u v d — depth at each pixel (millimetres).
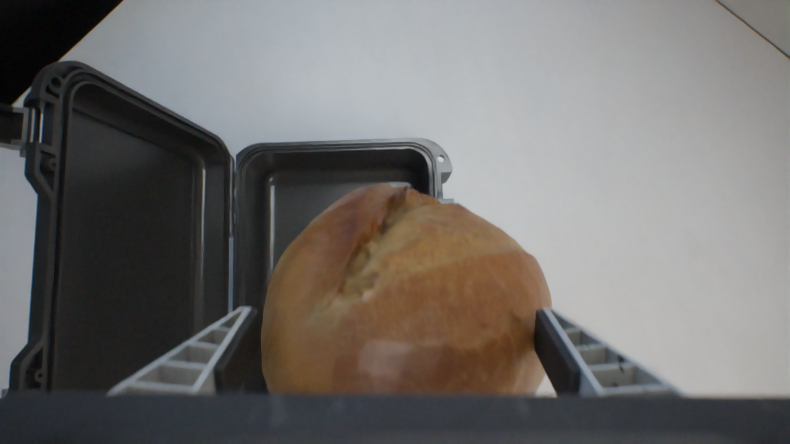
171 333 463
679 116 609
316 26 625
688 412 74
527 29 625
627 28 625
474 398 77
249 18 626
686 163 601
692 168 600
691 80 616
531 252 585
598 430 70
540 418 72
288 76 615
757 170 600
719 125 607
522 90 613
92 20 690
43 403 76
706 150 603
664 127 607
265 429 70
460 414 73
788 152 603
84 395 78
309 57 619
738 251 586
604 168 600
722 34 624
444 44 622
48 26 643
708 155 602
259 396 77
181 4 629
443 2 630
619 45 622
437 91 613
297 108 610
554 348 132
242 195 527
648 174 599
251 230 538
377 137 605
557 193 595
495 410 74
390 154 548
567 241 587
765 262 584
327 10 628
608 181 597
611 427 71
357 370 126
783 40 610
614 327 573
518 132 606
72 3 644
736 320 574
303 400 77
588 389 114
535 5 630
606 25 626
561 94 613
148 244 443
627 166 600
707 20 627
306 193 591
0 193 594
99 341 385
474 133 606
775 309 576
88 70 356
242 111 609
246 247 521
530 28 625
